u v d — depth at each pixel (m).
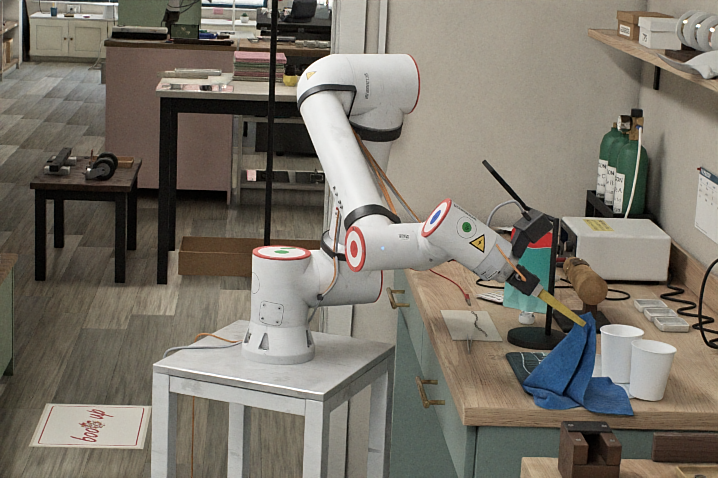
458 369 2.842
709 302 3.373
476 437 2.717
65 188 6.793
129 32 8.720
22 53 15.812
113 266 7.219
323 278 3.060
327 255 3.078
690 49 3.323
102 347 5.946
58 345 5.945
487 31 4.029
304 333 3.072
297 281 3.036
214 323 6.347
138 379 5.580
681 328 3.157
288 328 3.048
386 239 2.637
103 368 5.688
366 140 2.940
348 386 3.000
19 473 4.640
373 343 3.219
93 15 15.561
